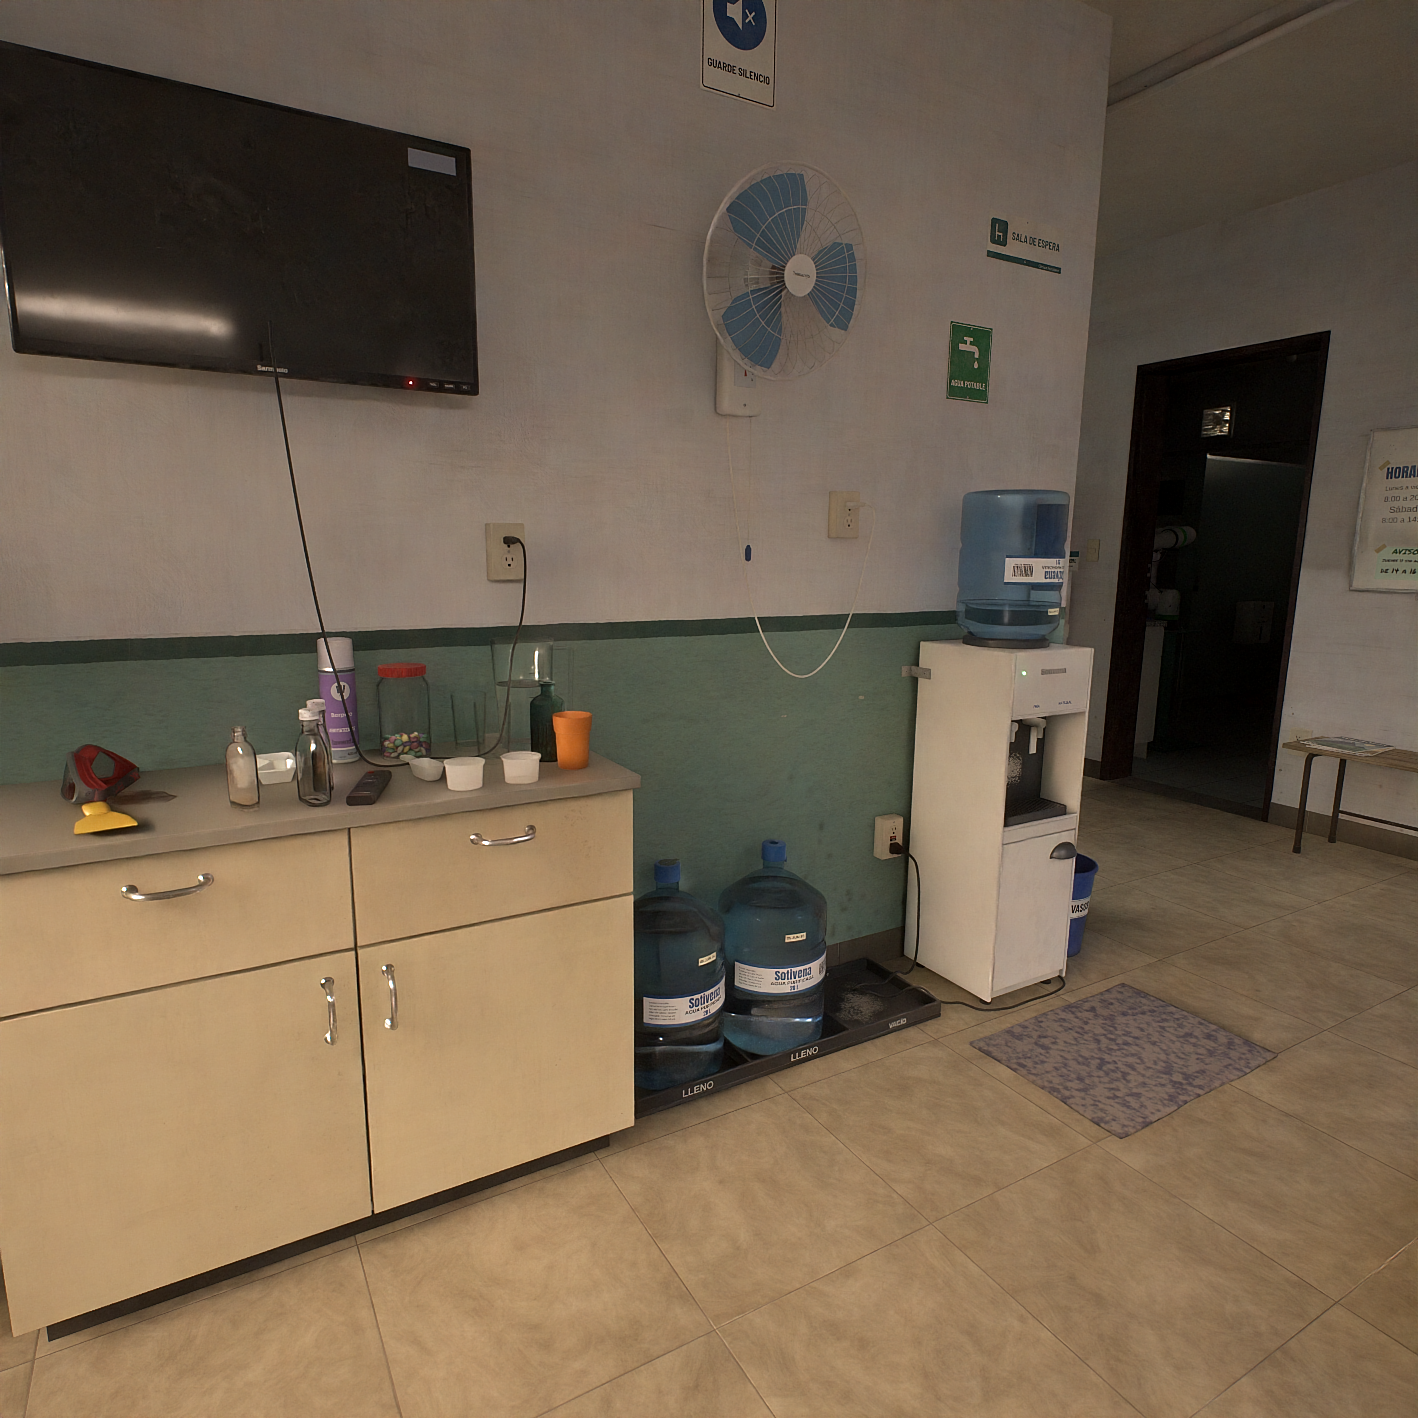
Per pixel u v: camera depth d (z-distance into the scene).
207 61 1.522
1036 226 2.514
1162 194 3.788
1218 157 3.428
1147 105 3.035
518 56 1.768
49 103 1.360
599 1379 1.329
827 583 2.354
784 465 2.228
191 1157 1.384
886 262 2.284
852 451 2.325
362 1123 1.512
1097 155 2.593
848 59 2.136
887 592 2.461
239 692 1.701
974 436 2.530
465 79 1.727
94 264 1.418
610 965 1.706
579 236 1.884
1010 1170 1.786
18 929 1.225
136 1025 1.316
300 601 1.728
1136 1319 1.442
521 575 1.898
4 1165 1.261
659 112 1.928
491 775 1.636
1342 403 3.714
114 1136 1.325
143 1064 1.329
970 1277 1.522
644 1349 1.379
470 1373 1.336
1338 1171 1.793
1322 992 2.525
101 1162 1.322
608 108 1.872
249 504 1.659
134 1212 1.356
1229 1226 1.643
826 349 2.235
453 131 1.731
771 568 2.258
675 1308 1.454
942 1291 1.493
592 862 1.651
